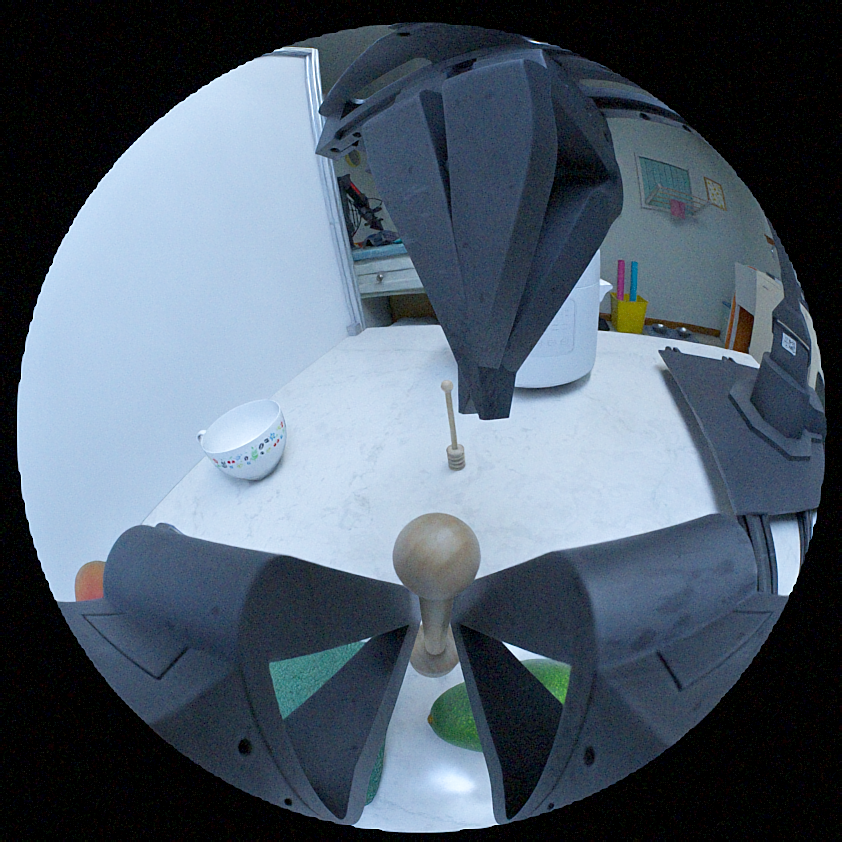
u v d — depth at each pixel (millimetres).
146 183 243
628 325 2373
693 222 1754
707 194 1454
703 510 248
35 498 150
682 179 1525
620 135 1555
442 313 65
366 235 2593
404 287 1321
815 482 142
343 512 341
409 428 451
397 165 54
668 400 411
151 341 355
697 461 303
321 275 704
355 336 831
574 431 392
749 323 1591
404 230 61
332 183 624
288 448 455
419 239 60
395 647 59
